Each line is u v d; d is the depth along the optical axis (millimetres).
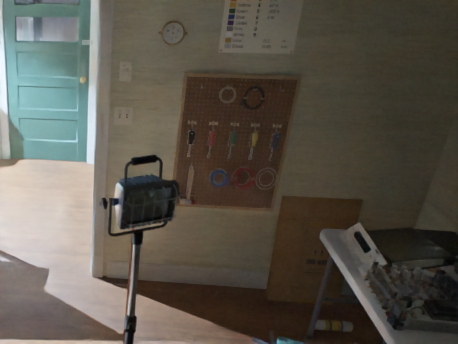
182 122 3163
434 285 2303
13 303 3483
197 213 3457
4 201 4919
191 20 2906
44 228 4439
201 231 3516
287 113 3059
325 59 2913
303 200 3308
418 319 2092
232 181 3242
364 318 3352
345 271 2532
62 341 3143
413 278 2327
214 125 3147
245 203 3359
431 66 2861
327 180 3239
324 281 2969
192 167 3245
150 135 3247
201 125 3157
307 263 3420
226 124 3135
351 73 2930
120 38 2999
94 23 5122
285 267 3446
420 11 2743
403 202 3244
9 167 5703
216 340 3157
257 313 3397
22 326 3268
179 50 2989
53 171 5604
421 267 2504
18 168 5678
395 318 2090
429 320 2086
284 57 2935
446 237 2756
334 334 3209
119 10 2929
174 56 3008
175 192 1598
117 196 1612
